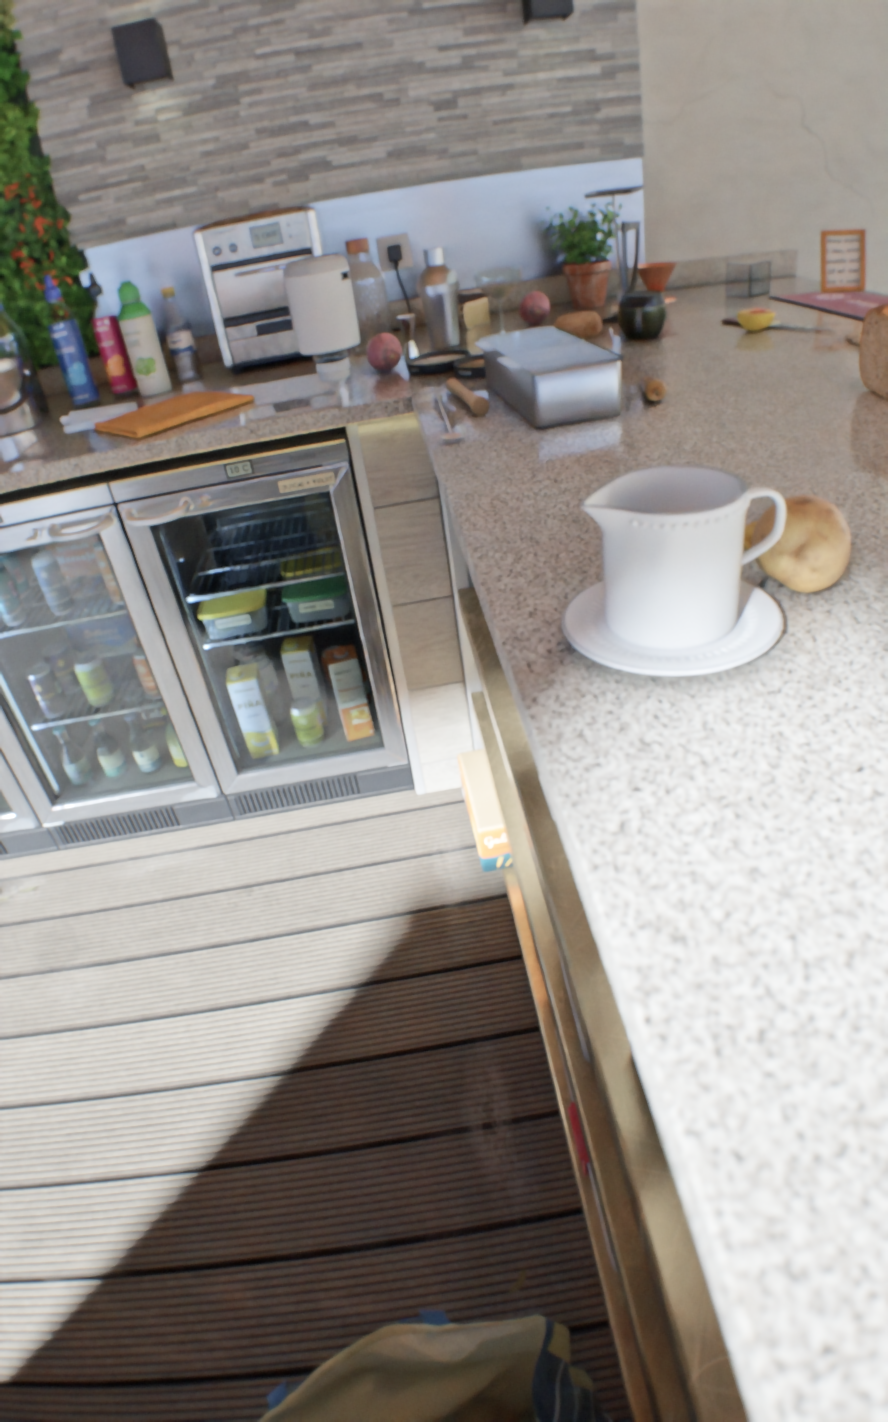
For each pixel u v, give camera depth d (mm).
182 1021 1446
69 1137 1268
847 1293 227
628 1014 346
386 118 1782
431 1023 1377
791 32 1753
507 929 1527
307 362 1813
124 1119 1289
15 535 1435
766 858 388
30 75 1631
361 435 1417
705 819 416
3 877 1850
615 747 477
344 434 1443
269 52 1679
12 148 1698
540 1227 1069
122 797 1796
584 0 1672
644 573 513
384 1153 1191
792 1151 269
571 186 1924
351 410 1362
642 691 522
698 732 478
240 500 1450
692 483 557
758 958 340
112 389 1794
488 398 1263
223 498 1444
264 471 1424
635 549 508
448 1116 1231
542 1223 1072
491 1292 1004
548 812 974
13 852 1873
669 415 1050
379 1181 1155
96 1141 1258
